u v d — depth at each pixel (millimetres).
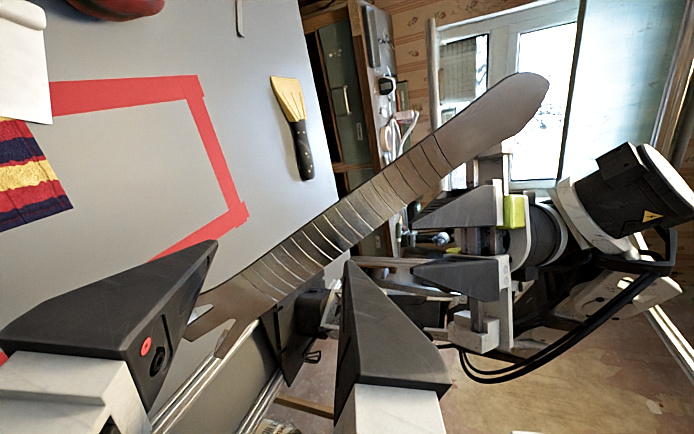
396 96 1493
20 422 58
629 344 1201
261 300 122
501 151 194
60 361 64
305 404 930
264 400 501
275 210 556
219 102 432
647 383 1060
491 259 181
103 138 295
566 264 255
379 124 1225
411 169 102
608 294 246
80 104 278
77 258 276
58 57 263
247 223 486
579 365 1163
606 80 1328
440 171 104
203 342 406
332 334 541
